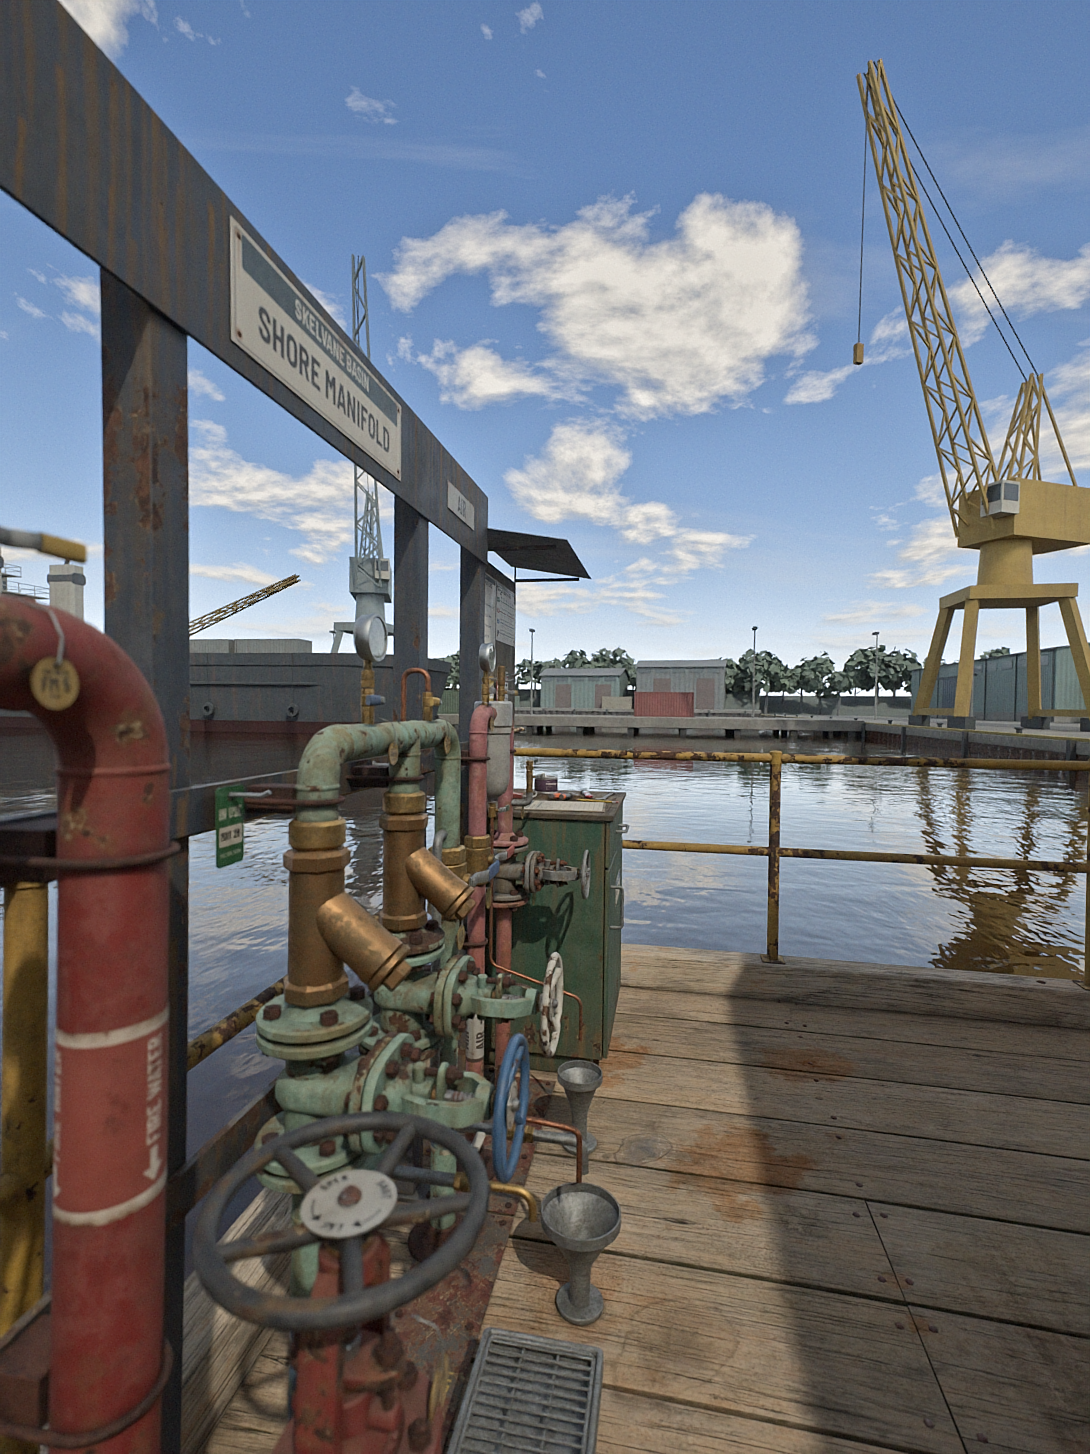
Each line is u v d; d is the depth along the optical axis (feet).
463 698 7.608
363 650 3.823
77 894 2.026
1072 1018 9.241
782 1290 5.034
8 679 1.680
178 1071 3.021
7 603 1.716
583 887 6.876
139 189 2.708
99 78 2.528
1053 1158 6.579
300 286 3.844
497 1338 4.199
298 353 3.813
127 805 2.059
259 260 3.456
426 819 4.491
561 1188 5.101
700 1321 4.773
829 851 9.947
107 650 1.956
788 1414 4.178
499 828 7.204
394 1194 2.067
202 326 3.060
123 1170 2.078
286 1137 2.283
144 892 2.102
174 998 2.985
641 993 10.101
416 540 5.748
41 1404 2.146
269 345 3.544
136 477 2.818
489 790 6.579
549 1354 4.167
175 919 2.980
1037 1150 6.697
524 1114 3.438
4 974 3.010
